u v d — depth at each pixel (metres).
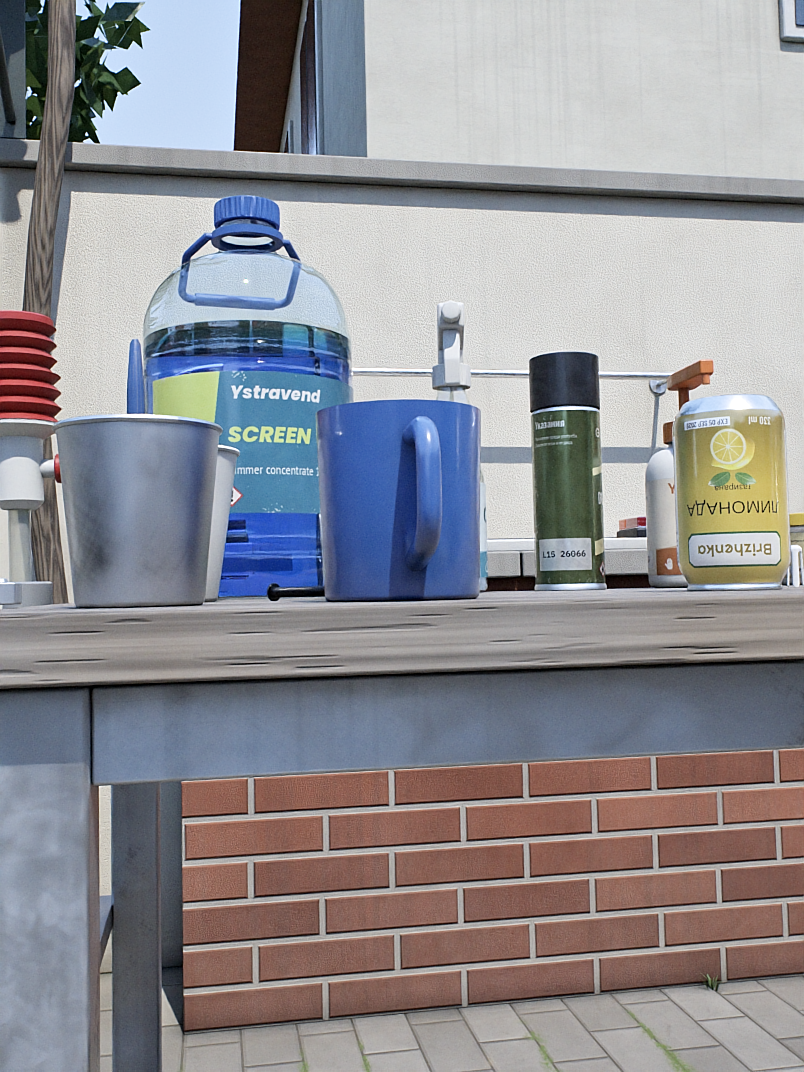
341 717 0.437
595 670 0.458
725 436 0.613
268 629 0.411
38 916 0.407
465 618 0.425
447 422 0.487
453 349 0.891
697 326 2.511
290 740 0.433
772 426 0.616
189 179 2.317
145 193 2.298
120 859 0.910
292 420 0.769
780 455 0.619
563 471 0.935
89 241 2.271
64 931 0.409
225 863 1.906
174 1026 1.915
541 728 0.452
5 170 2.248
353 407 0.486
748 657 0.446
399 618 0.420
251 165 2.312
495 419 2.409
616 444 2.457
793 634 0.450
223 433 0.758
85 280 2.264
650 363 2.484
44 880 0.409
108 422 0.466
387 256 2.386
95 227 2.275
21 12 2.268
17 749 0.410
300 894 1.926
